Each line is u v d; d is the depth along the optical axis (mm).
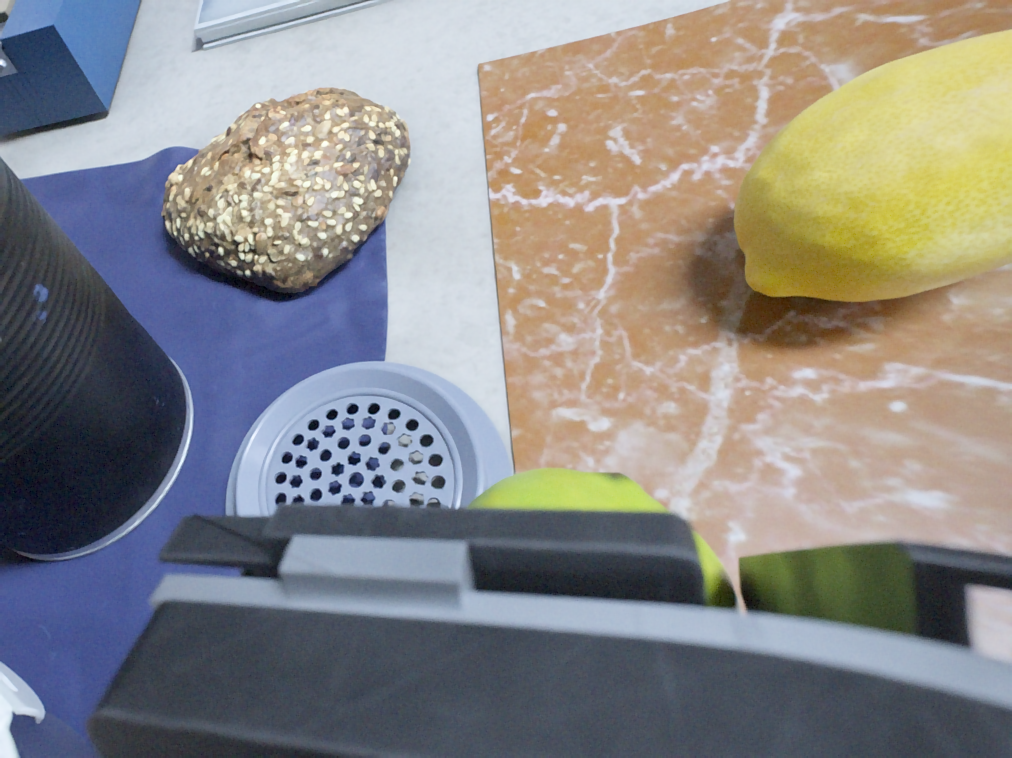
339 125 307
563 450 240
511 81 338
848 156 203
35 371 211
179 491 280
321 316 301
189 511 273
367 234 308
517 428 249
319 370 288
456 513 94
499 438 246
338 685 80
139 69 452
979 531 200
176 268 347
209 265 327
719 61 304
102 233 379
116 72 445
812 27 298
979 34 274
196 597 99
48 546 268
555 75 331
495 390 260
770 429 223
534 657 77
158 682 86
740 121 285
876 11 292
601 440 238
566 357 257
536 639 79
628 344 252
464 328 278
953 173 194
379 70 376
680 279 258
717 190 272
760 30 305
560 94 324
